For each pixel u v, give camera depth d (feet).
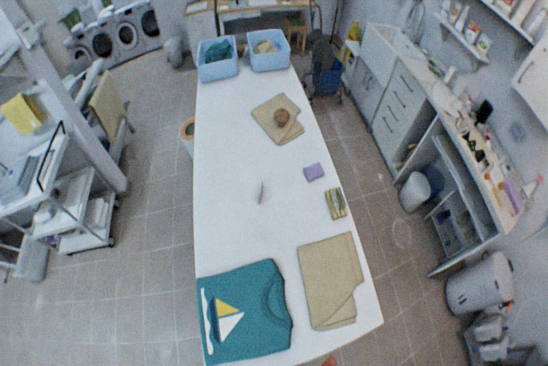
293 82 4.275
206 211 2.834
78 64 3.980
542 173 2.245
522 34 1.891
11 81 1.857
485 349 3.224
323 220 2.842
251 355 1.934
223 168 3.176
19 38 1.565
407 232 5.594
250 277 2.349
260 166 3.216
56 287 4.071
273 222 2.805
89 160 4.214
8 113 1.990
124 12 7.983
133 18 8.480
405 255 5.261
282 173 3.172
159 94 8.196
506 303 2.646
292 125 3.623
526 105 2.432
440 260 5.151
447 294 4.474
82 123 3.615
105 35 8.214
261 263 2.416
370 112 6.955
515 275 2.992
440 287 4.764
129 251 4.982
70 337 3.542
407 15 5.651
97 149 4.248
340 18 10.194
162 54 10.027
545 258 2.187
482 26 3.078
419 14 5.108
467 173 4.103
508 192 2.794
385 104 6.043
